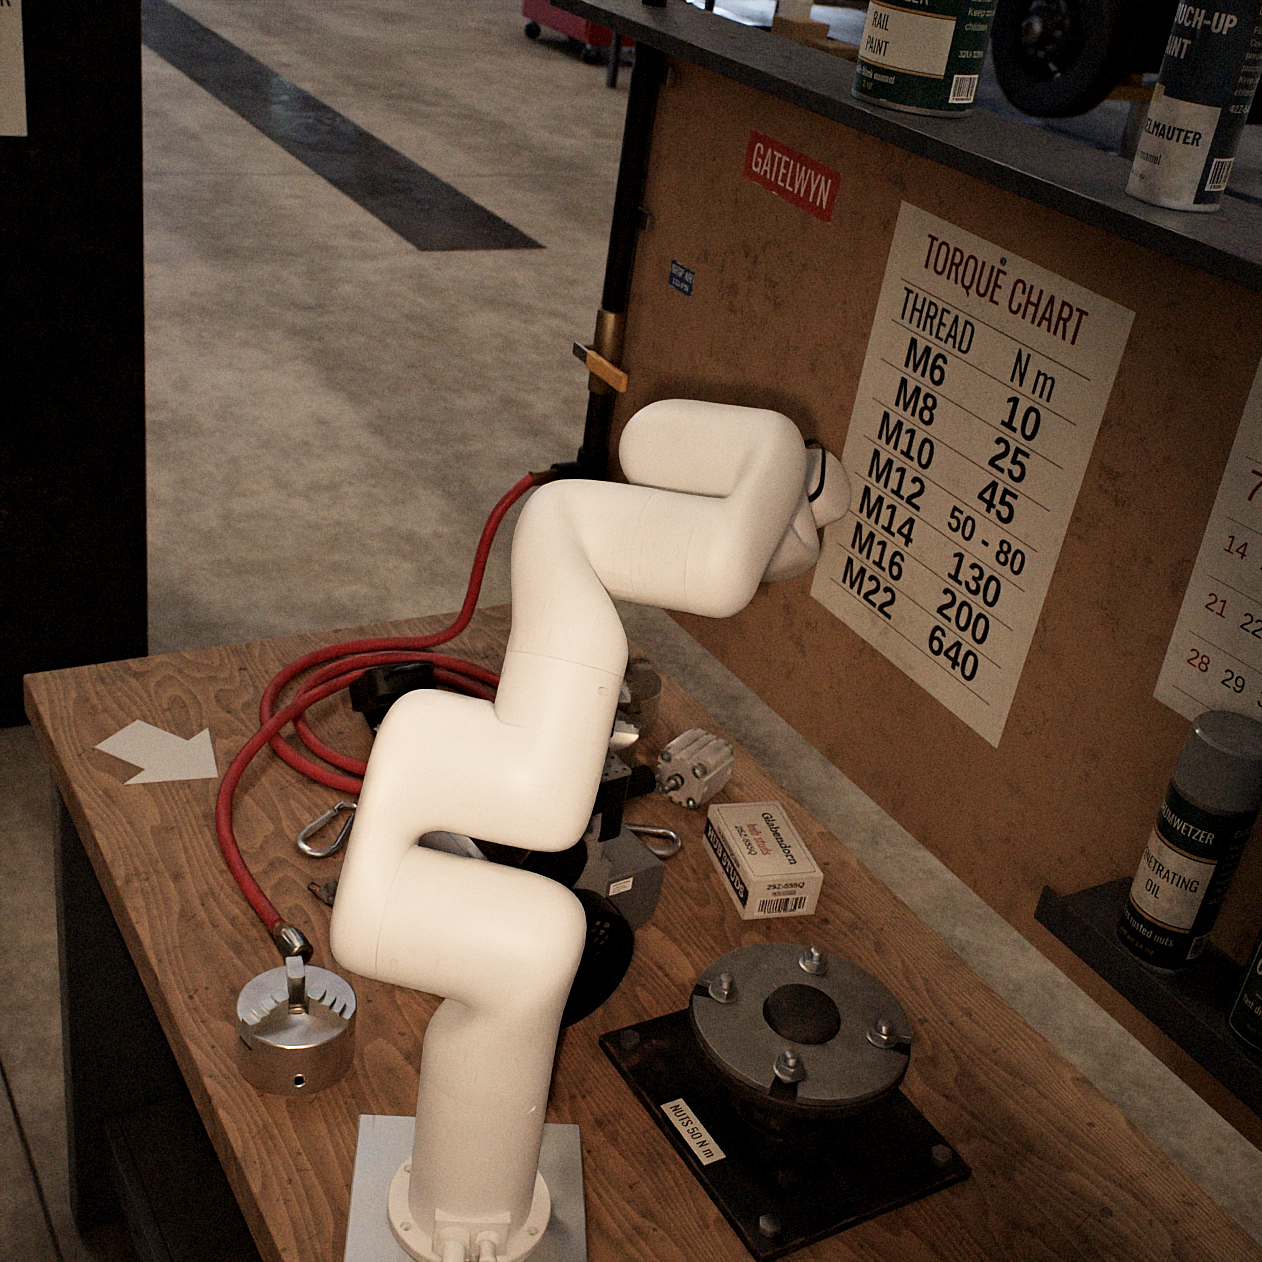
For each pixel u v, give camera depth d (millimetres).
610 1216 1239
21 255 2736
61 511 2998
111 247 2808
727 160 1687
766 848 1614
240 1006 1306
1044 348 1335
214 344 5255
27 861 2835
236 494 4277
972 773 1489
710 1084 1363
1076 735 1367
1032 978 2943
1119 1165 1364
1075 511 1332
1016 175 1164
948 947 1594
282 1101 1295
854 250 1530
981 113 1364
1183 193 1104
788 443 1175
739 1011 1307
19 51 2579
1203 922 1201
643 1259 1208
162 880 1516
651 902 1444
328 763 1724
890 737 1587
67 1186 2236
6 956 2619
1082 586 1337
